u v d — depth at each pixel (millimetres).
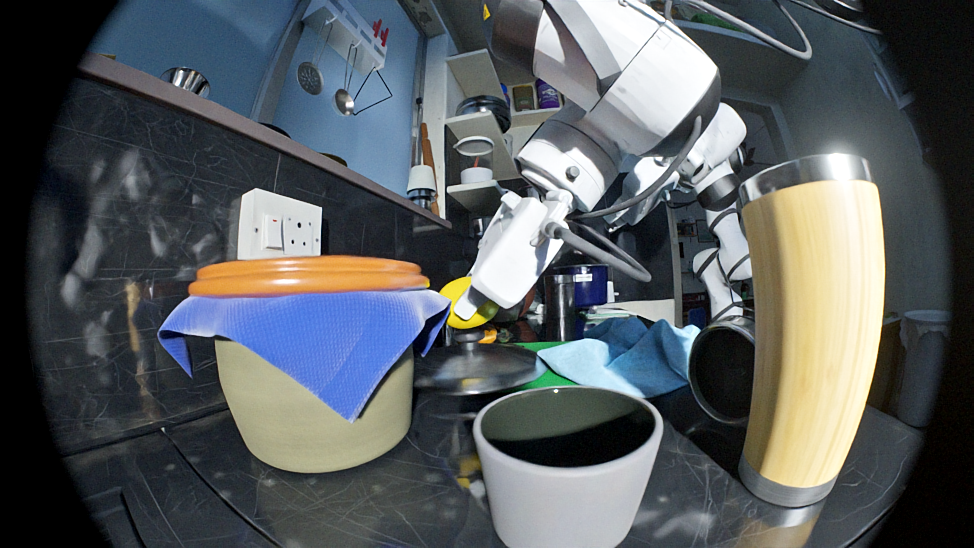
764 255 90
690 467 119
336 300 129
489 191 899
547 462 140
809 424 58
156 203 132
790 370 73
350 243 435
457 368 301
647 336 336
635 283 1196
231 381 117
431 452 177
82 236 57
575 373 285
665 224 1160
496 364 310
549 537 74
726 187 373
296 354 111
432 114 905
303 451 125
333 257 134
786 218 73
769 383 85
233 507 81
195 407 159
